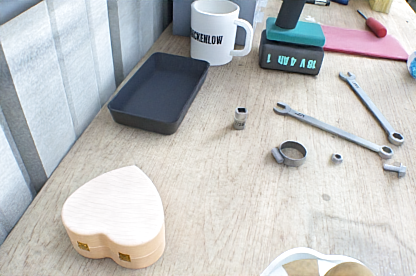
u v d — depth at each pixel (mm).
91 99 452
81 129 440
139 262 290
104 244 289
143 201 304
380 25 724
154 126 429
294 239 333
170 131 430
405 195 384
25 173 363
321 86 560
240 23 537
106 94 495
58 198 354
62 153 403
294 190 383
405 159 433
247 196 374
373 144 444
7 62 277
